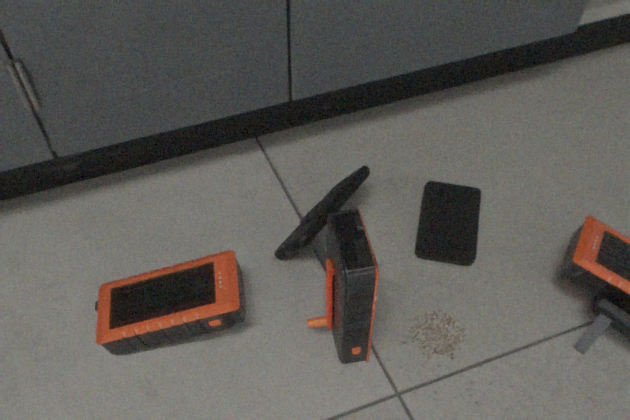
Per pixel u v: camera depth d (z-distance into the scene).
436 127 0.839
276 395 0.622
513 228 0.748
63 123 0.620
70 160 0.735
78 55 0.570
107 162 0.758
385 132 0.830
